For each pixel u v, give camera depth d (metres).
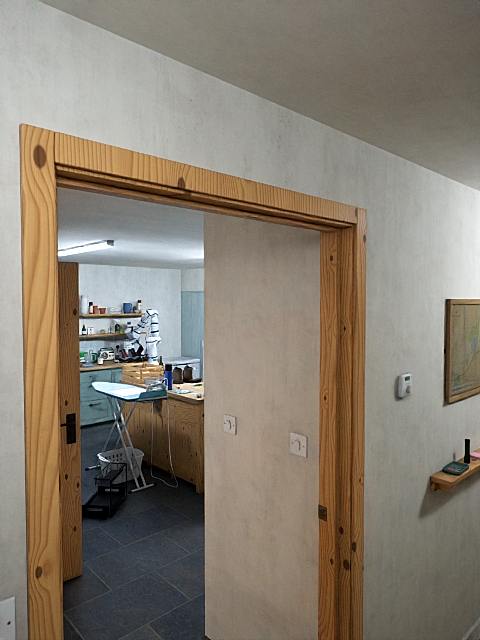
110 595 2.767
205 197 1.112
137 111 0.982
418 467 1.913
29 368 0.829
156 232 3.639
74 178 0.934
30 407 0.832
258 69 1.086
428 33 0.941
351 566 1.582
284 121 1.299
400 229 1.762
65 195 2.371
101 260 6.099
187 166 1.055
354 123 1.416
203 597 2.747
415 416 1.884
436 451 2.027
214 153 1.129
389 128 1.457
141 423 4.974
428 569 2.002
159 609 2.641
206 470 2.301
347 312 1.560
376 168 1.634
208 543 2.304
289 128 1.314
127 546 3.322
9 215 0.814
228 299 2.147
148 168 0.986
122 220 3.101
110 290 6.964
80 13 0.875
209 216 2.236
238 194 1.165
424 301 1.913
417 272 1.865
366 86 1.172
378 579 1.715
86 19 0.893
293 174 1.331
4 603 0.816
